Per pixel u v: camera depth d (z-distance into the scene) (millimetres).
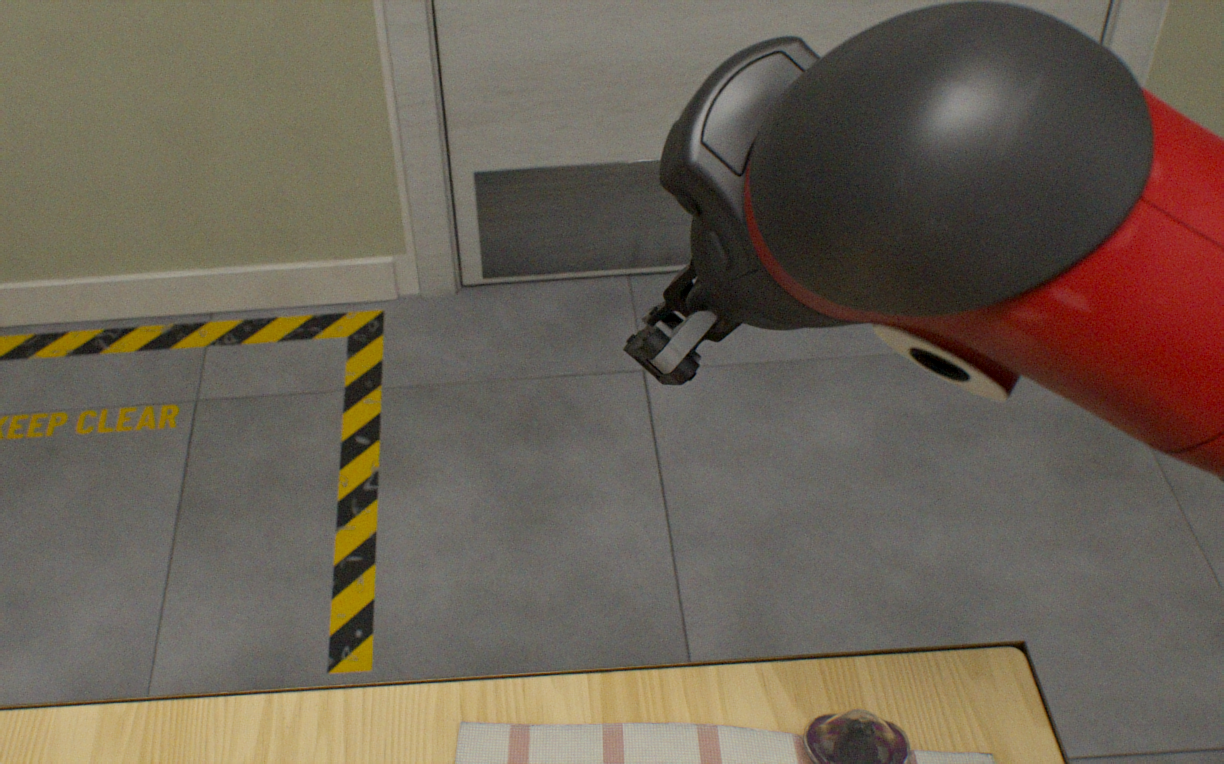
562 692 712
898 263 384
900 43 384
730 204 490
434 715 707
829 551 1674
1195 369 382
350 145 1878
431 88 1811
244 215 1951
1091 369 393
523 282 2061
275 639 1633
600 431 1837
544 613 1635
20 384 1971
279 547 1731
